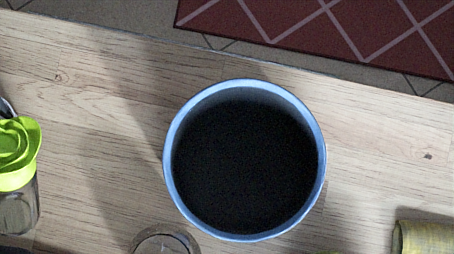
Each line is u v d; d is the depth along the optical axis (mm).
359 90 1118
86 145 1113
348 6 2042
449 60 2033
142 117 1116
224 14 2041
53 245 1105
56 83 1119
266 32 2038
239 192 1097
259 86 961
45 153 1113
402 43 2036
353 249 1103
